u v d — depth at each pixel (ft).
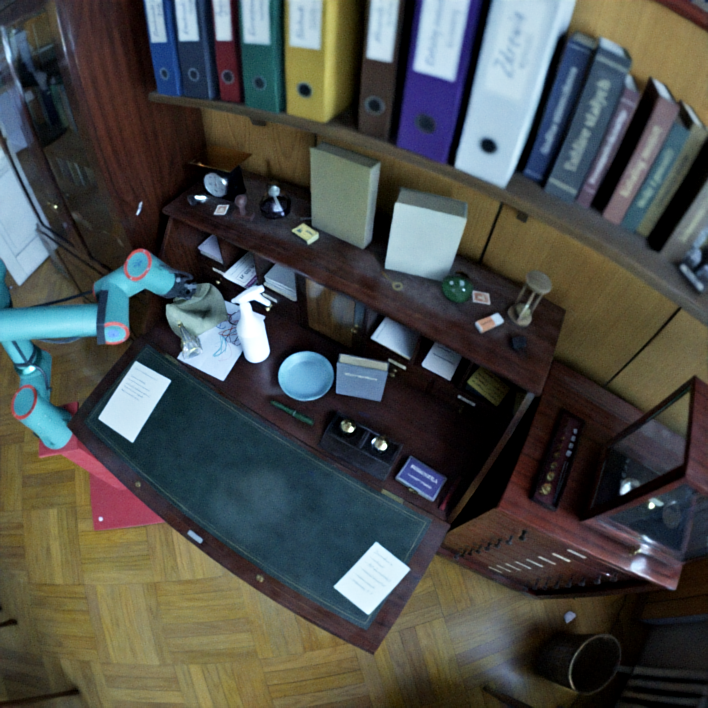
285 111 1.977
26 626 3.801
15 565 4.312
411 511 3.137
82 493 5.186
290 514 3.074
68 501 5.078
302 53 1.592
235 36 1.651
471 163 1.683
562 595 4.013
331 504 3.137
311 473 3.258
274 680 4.126
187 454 3.256
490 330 2.781
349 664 4.332
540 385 2.579
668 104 1.054
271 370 3.715
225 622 4.510
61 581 4.383
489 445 3.117
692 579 3.734
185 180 3.618
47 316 2.406
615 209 1.601
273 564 2.857
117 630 4.175
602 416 3.135
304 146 3.164
